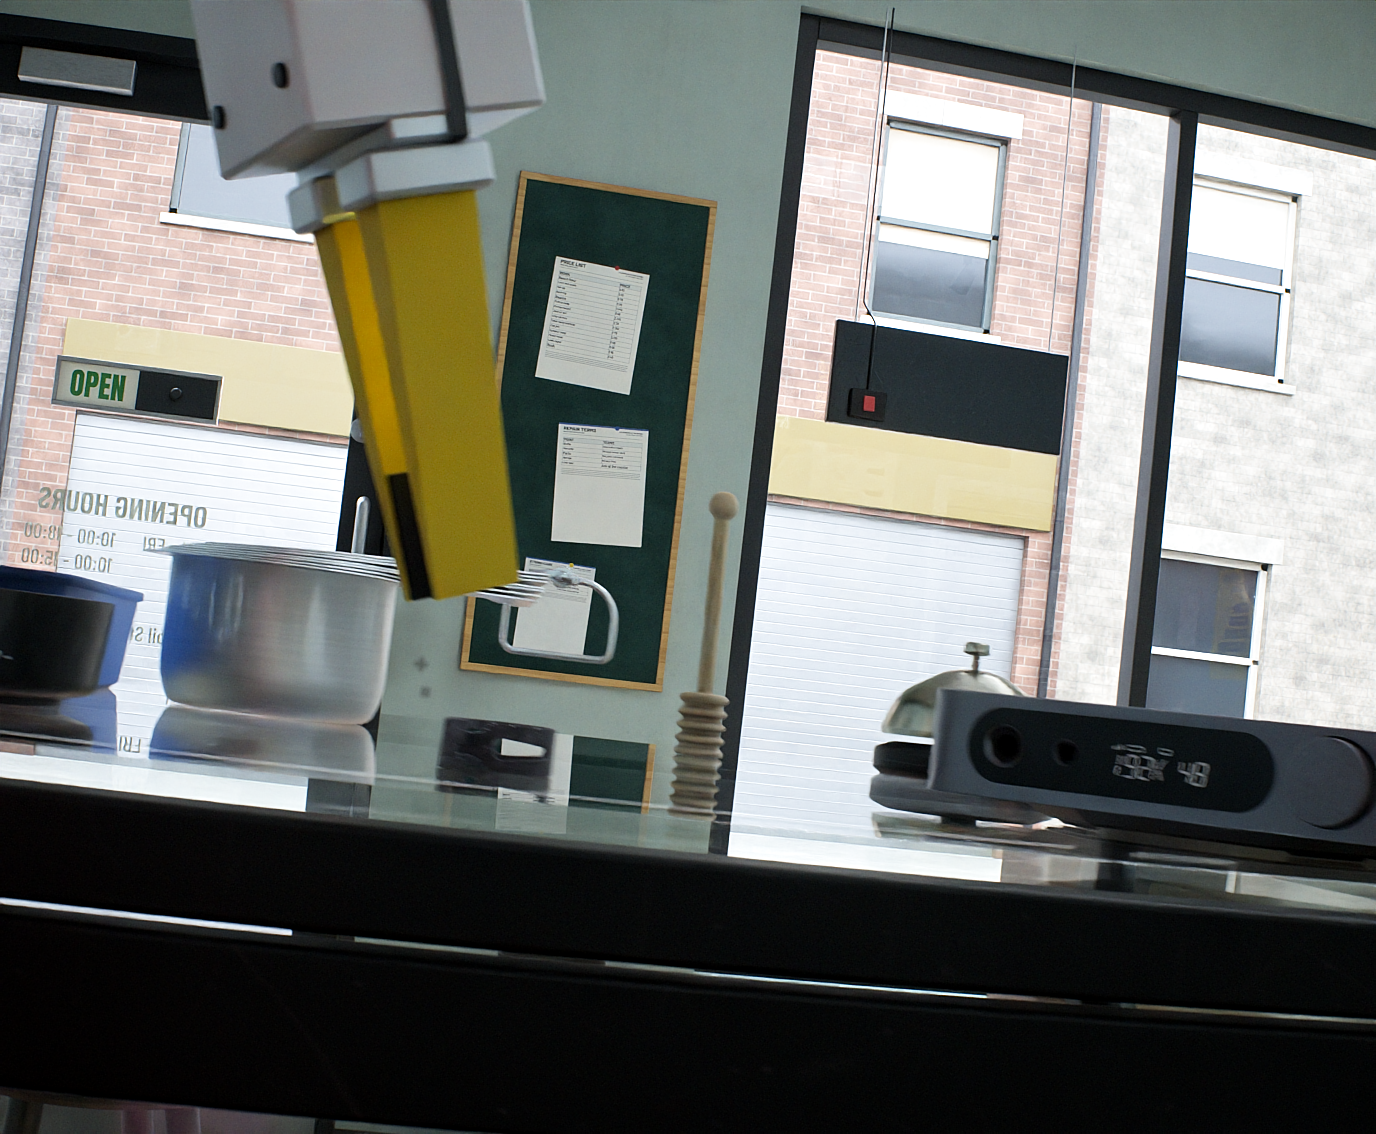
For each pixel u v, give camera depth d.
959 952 0.423
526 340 3.886
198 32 0.511
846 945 0.418
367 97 0.471
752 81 4.003
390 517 0.516
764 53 4.010
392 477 0.513
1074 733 0.548
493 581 0.510
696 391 3.960
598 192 3.923
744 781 0.965
